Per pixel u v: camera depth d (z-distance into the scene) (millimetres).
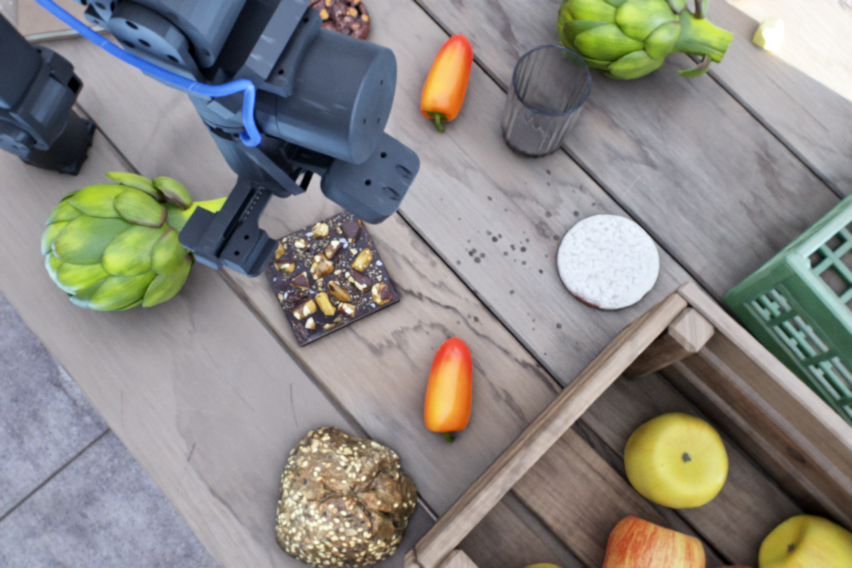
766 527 679
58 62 639
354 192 471
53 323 727
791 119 780
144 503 1443
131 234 643
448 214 755
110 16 358
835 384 668
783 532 651
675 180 764
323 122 404
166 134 772
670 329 560
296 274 732
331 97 398
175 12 343
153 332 726
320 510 652
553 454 692
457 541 524
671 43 714
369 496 657
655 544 609
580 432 707
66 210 651
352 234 735
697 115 780
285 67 393
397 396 714
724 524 679
